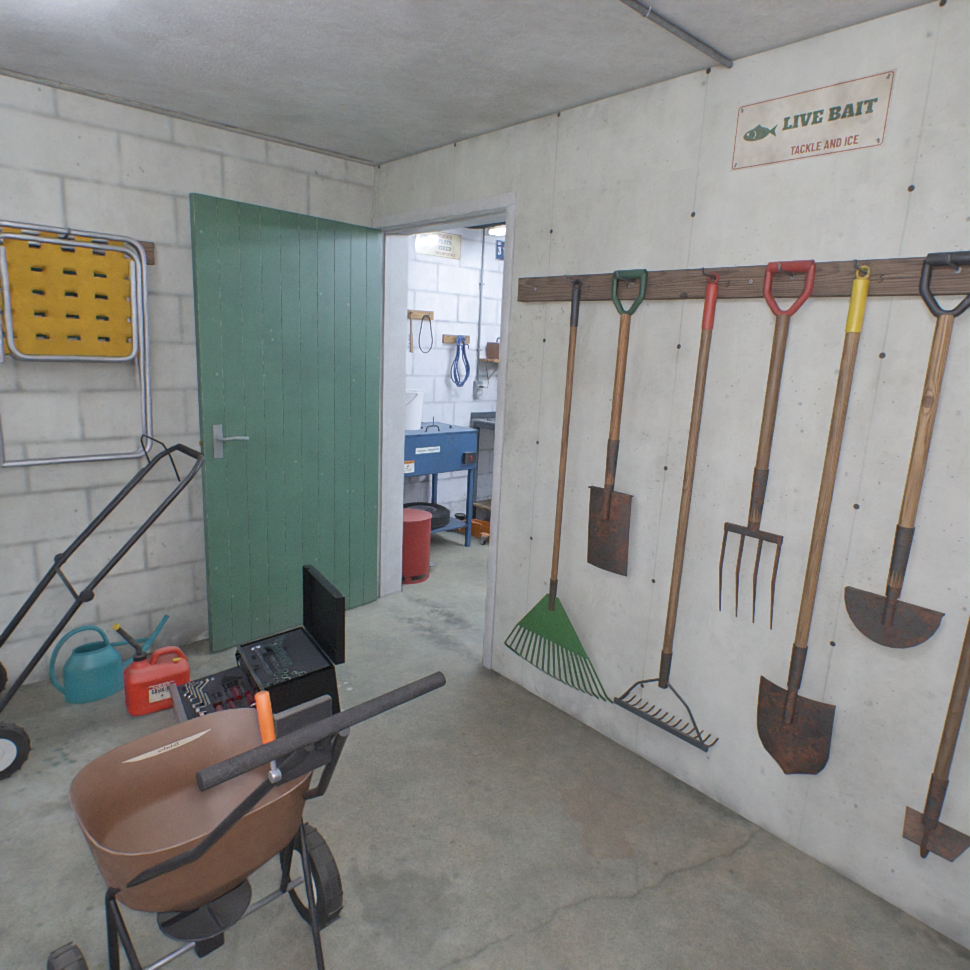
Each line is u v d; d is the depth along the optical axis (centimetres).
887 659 179.0
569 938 169.2
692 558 220.8
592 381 244.4
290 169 306.6
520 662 291.0
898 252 166.9
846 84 171.5
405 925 170.6
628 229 225.8
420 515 407.7
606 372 239.2
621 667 248.6
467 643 330.9
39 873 181.1
